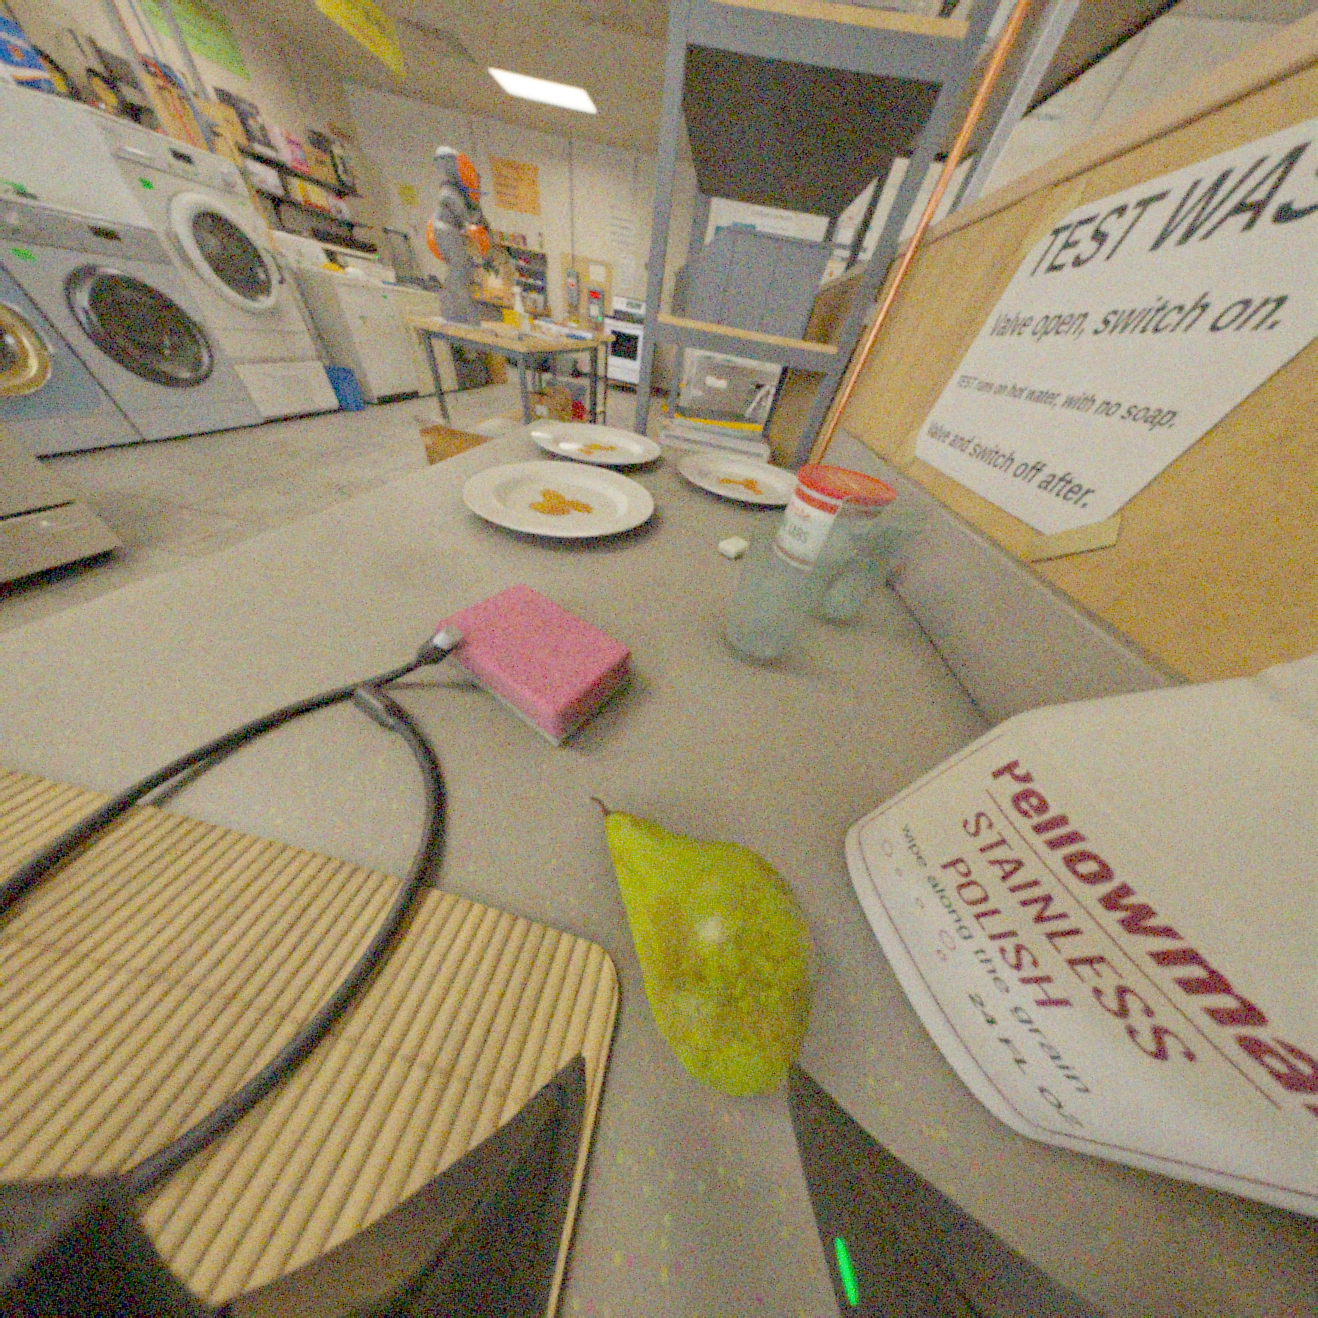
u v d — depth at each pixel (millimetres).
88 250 2008
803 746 231
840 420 765
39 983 123
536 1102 72
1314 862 72
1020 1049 113
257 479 2196
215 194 2408
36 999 120
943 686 296
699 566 389
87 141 2028
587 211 6018
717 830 184
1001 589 284
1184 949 82
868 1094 129
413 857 158
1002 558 290
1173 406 230
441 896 147
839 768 222
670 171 654
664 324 782
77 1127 106
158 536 1677
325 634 244
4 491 1267
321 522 344
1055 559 274
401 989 128
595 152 5641
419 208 6358
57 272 1941
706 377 3414
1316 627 168
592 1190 109
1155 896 86
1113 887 91
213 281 2421
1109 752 95
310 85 5339
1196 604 202
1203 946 80
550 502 443
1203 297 231
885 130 698
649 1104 120
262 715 197
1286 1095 75
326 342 3301
